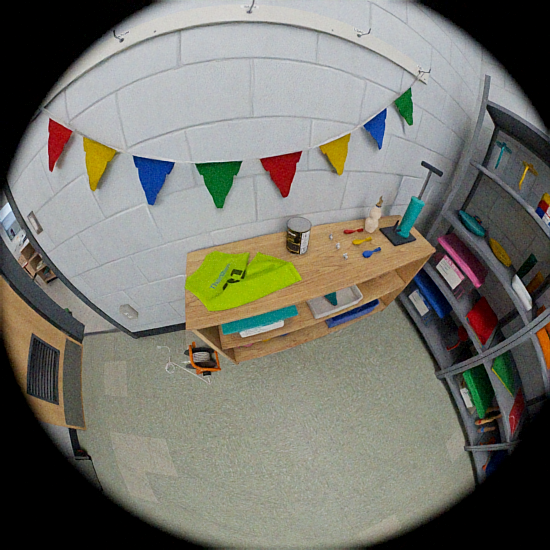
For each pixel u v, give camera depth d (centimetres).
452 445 41.1
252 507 31.4
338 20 14.5
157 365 90.9
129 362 86.3
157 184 40.1
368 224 75.7
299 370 100.2
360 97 40.0
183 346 104.0
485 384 51.8
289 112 41.1
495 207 57.4
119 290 65.3
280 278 58.6
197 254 65.2
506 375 34.0
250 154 48.6
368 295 94.1
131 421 56.3
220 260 63.3
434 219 115.8
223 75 26.6
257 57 24.7
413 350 104.9
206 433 66.8
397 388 87.2
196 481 39.7
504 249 56.5
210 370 94.3
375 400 83.8
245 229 70.6
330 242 72.5
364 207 84.0
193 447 57.9
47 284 105.6
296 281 58.5
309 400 87.0
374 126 47.0
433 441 51.2
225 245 69.0
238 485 43.7
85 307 105.3
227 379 93.2
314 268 62.8
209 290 54.5
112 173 32.1
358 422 75.0
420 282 108.8
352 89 37.3
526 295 31.3
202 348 88.1
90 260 46.0
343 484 44.3
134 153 29.6
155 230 54.2
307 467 55.9
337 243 72.3
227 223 65.3
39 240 21.9
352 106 42.7
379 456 55.3
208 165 43.3
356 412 79.8
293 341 105.1
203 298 52.3
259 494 40.2
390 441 61.6
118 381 73.2
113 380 72.1
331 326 109.4
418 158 66.8
